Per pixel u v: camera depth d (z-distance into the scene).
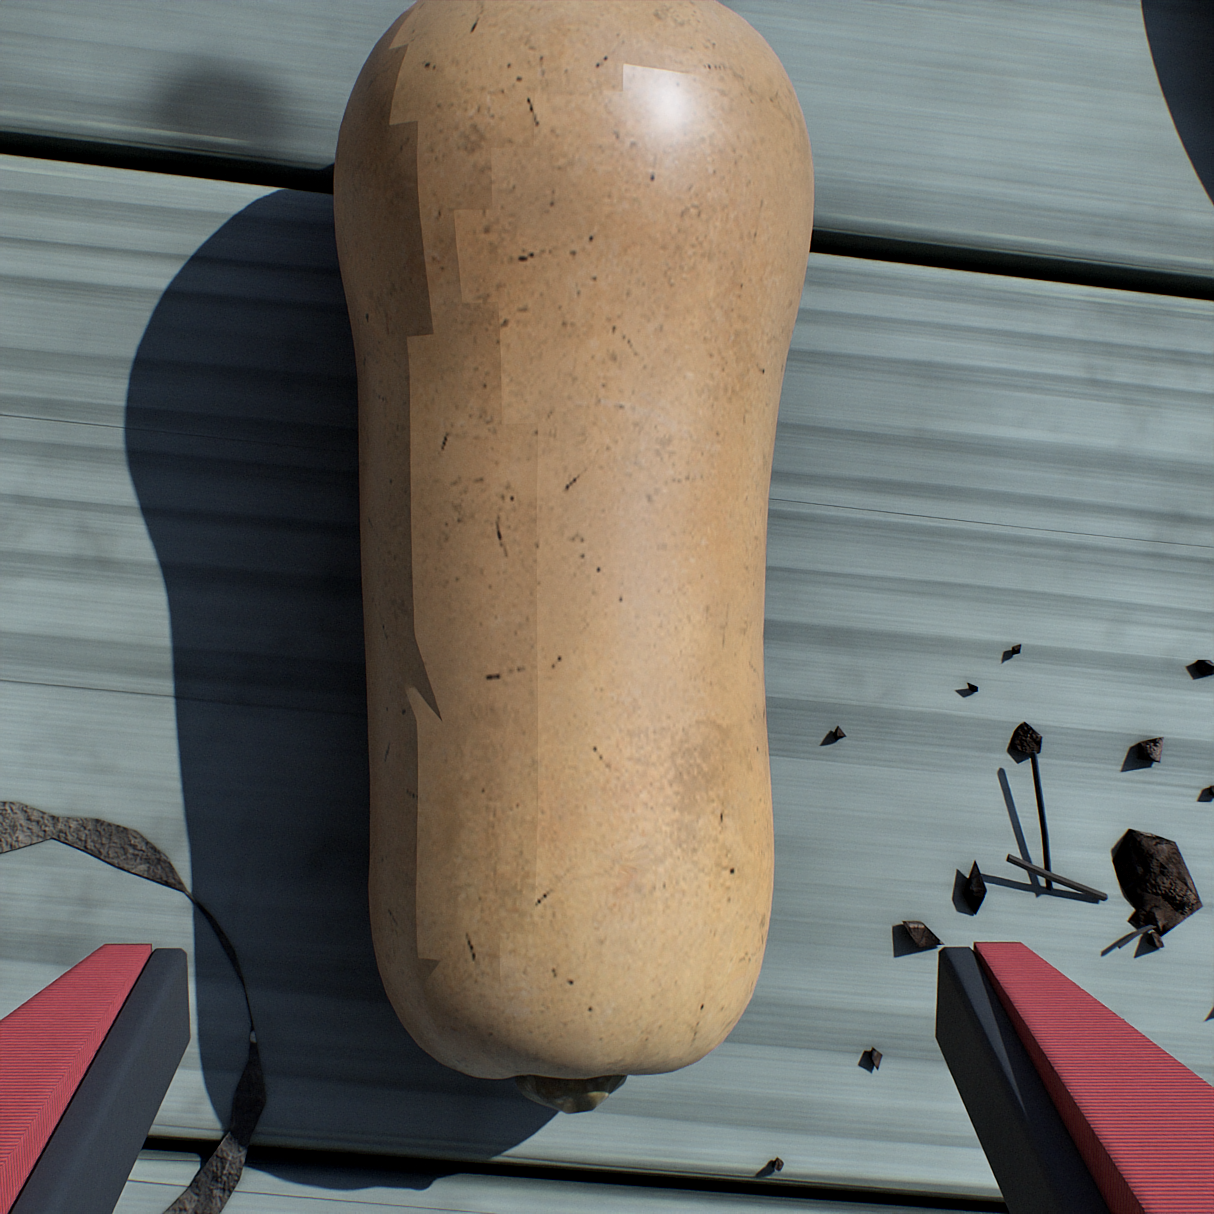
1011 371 0.280
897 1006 0.270
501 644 0.222
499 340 0.222
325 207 0.272
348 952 0.263
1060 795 0.275
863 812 0.272
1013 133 0.283
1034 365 0.281
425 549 0.227
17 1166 0.085
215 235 0.270
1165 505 0.281
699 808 0.225
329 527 0.268
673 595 0.224
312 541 0.268
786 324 0.237
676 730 0.224
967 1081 0.103
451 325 0.224
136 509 0.265
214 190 0.271
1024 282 0.282
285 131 0.272
